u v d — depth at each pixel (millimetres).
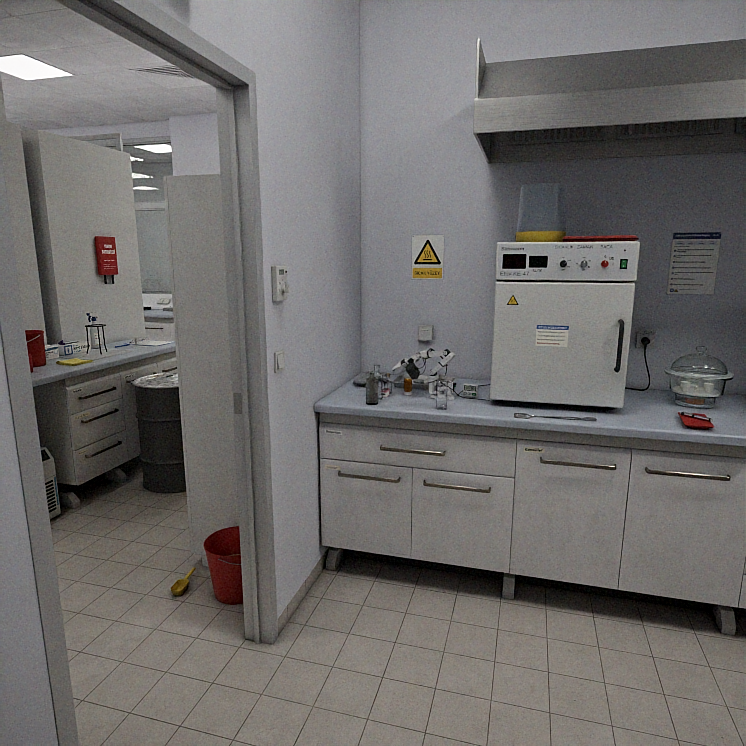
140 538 3093
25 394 1063
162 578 2706
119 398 3729
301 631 2321
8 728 1073
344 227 2798
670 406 2481
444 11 2731
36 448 1095
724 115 1907
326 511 2657
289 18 2066
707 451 2144
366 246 3075
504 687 2018
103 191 4218
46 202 3733
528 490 2363
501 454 2364
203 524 2763
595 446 2260
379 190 2994
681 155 2578
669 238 2660
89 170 4075
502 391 2450
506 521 2418
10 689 1073
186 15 1476
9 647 1065
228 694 1985
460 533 2489
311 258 2405
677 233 2644
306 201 2317
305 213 2314
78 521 3293
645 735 1815
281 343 2162
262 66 1889
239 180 1881
